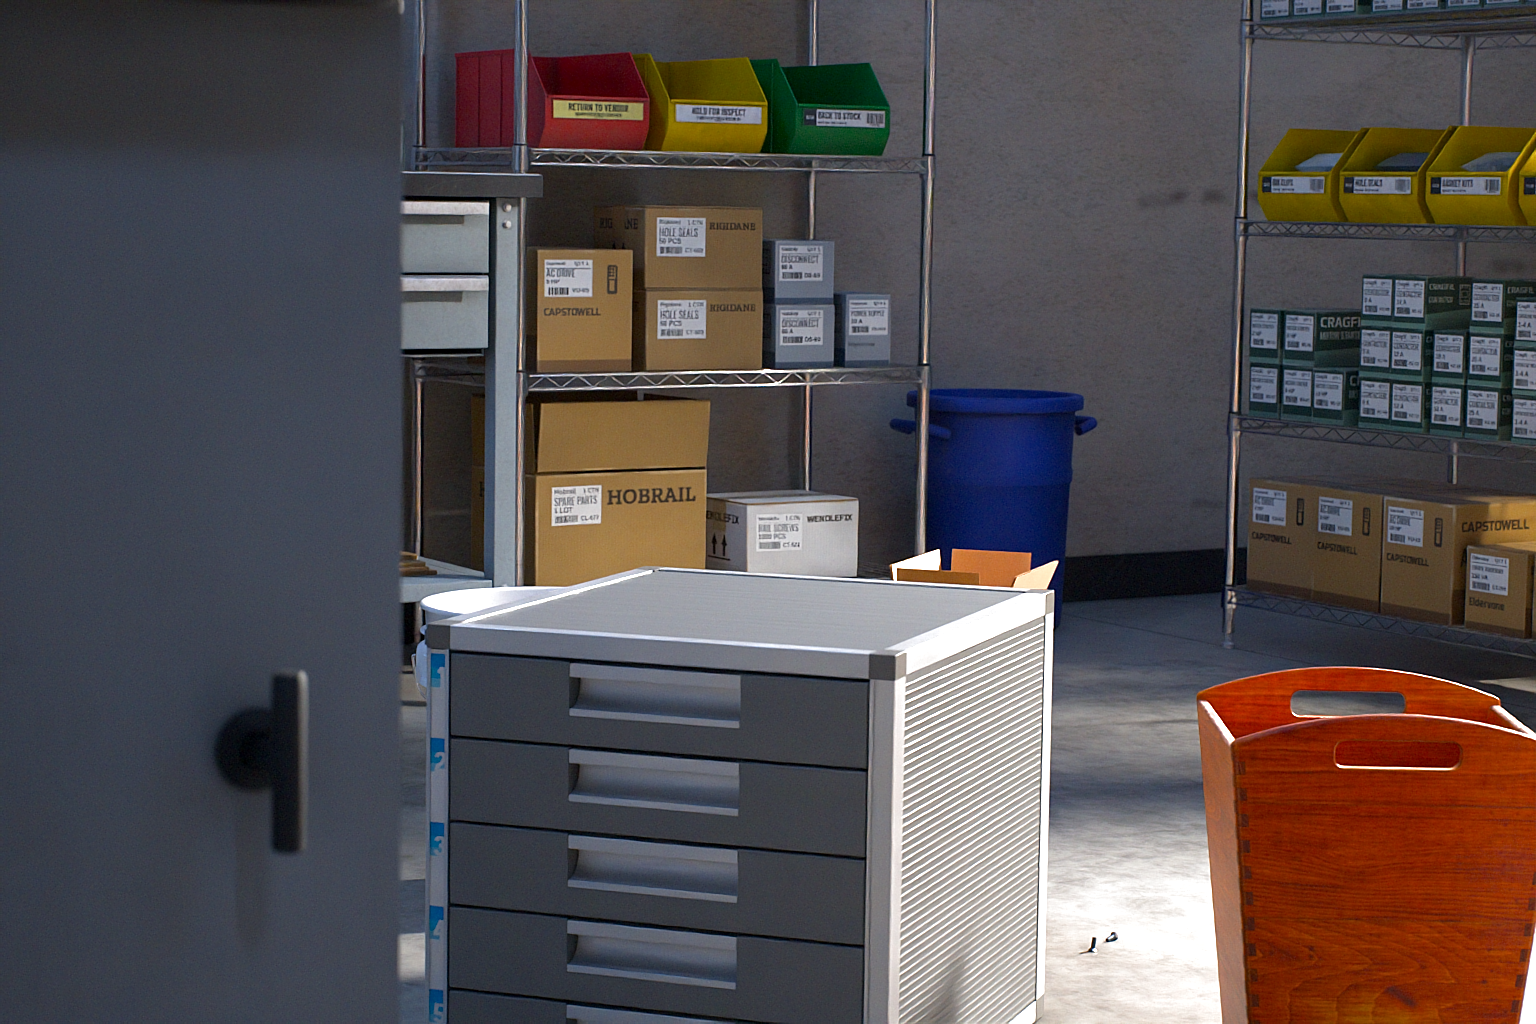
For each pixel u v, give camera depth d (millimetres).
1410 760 3259
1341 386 5894
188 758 1470
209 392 1459
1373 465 7307
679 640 2893
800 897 2869
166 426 1450
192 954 1480
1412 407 5736
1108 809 4526
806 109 5865
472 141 5848
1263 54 7028
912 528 6659
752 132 5817
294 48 1465
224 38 1447
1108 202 6845
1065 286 6806
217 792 1479
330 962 1517
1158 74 6883
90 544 1436
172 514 1455
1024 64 6697
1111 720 5311
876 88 5998
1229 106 6992
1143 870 4113
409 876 4007
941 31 6581
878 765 2834
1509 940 2994
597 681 2948
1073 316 6824
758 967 2890
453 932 2997
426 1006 3014
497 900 2977
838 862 2853
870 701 2829
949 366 6669
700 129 5757
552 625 2995
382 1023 1534
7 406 1410
